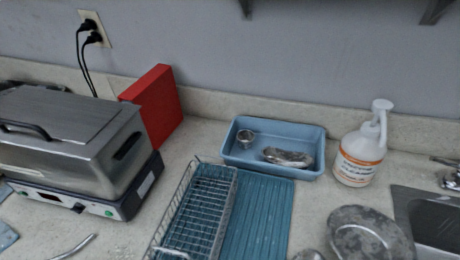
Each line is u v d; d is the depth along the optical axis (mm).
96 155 540
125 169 634
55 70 1076
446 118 743
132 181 670
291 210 692
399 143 812
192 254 609
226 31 757
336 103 804
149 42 867
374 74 715
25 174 669
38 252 667
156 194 757
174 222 668
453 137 752
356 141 666
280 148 858
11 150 597
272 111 872
